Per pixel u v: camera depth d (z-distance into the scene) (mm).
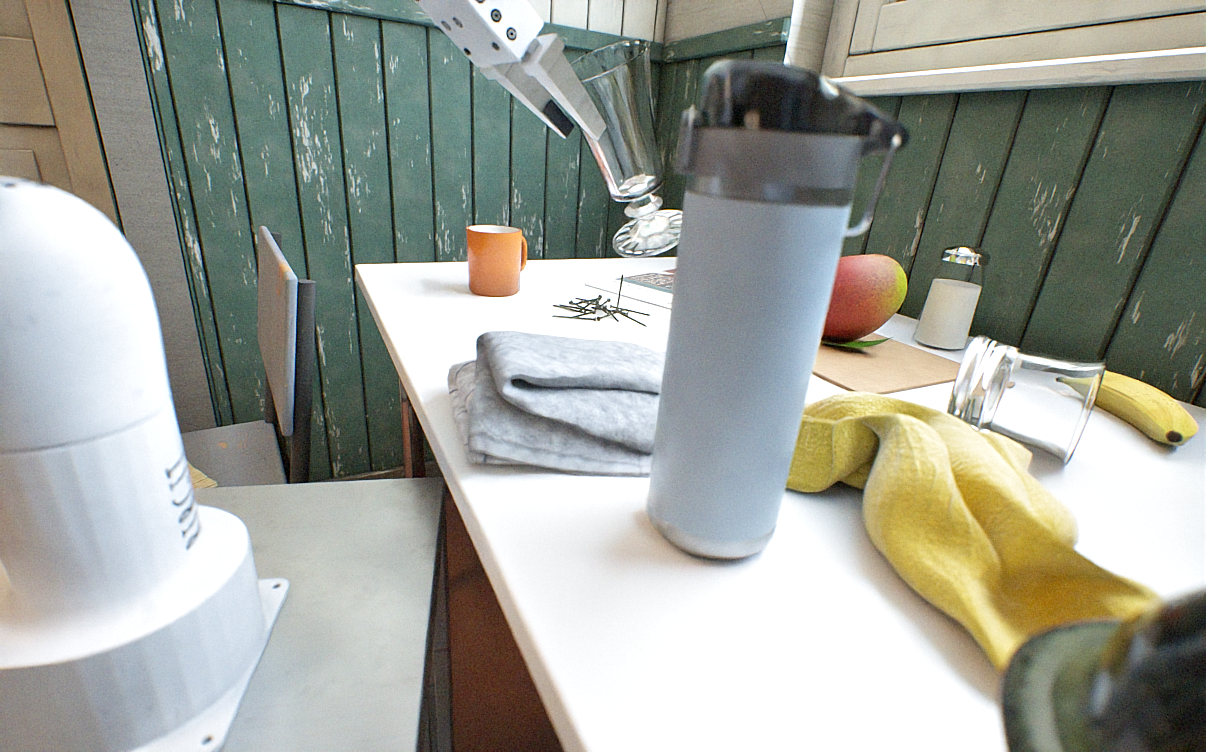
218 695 317
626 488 386
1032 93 747
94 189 1236
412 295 812
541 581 298
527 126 1365
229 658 321
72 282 233
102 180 1236
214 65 1062
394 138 1243
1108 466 467
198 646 300
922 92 856
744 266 255
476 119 1306
